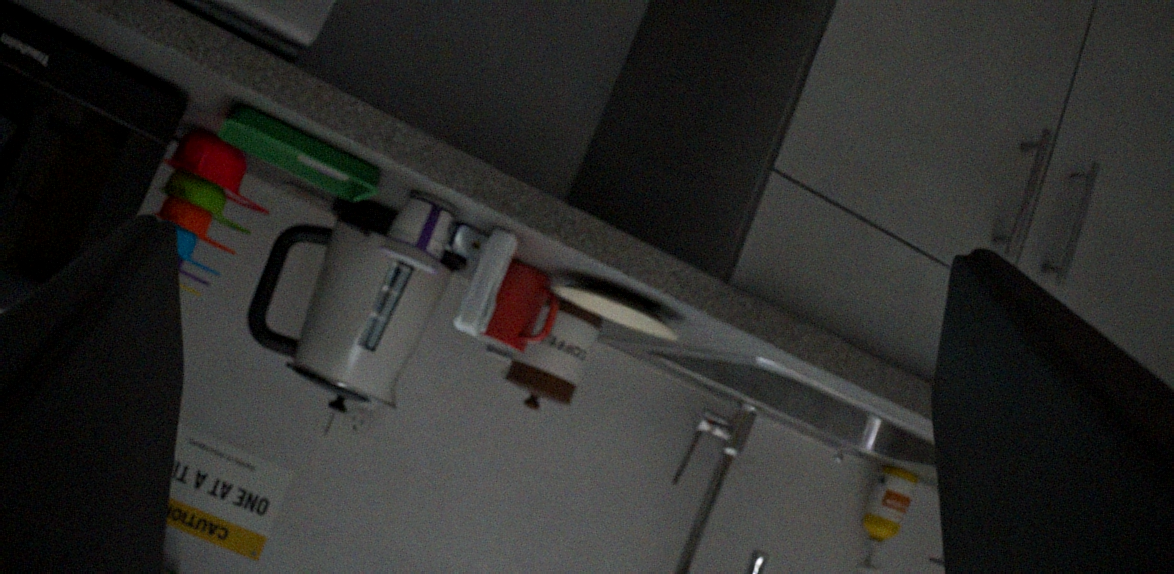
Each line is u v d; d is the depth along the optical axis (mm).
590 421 2025
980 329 82
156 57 1254
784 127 1519
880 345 1548
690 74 1822
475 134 1973
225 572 1781
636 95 1963
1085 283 1692
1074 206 1689
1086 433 66
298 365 1565
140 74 1387
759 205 1489
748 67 1671
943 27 1611
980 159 1625
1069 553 67
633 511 2047
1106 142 1720
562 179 2027
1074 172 1692
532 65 2016
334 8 1893
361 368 1556
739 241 1490
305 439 1842
